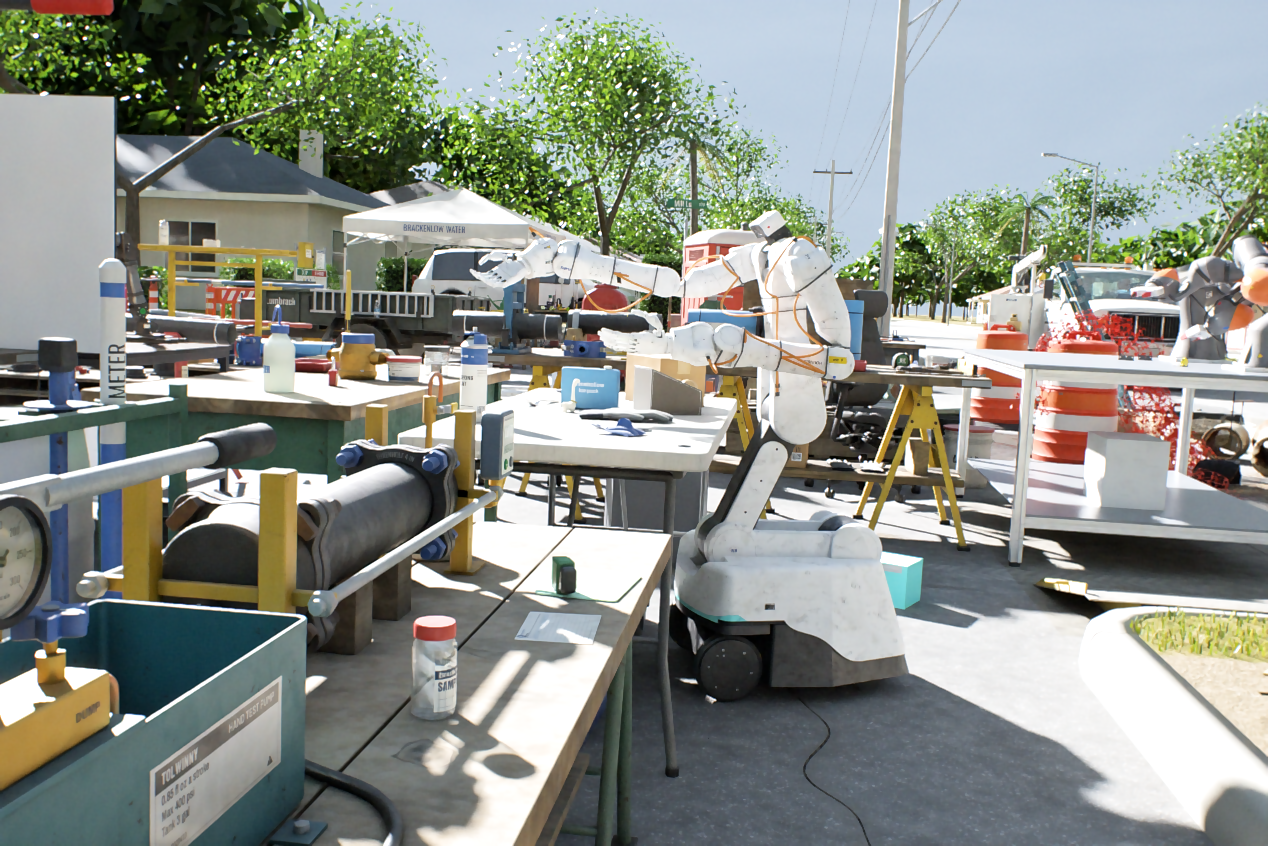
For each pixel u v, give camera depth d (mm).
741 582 3070
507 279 3345
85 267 4271
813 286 3003
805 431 3229
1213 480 7661
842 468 5535
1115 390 8209
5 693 674
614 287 7908
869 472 5522
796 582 3119
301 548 1265
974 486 7202
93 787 695
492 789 1074
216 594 1209
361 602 1459
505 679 1382
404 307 13793
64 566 2219
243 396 2647
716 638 3112
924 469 5501
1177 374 4813
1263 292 5109
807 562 3187
